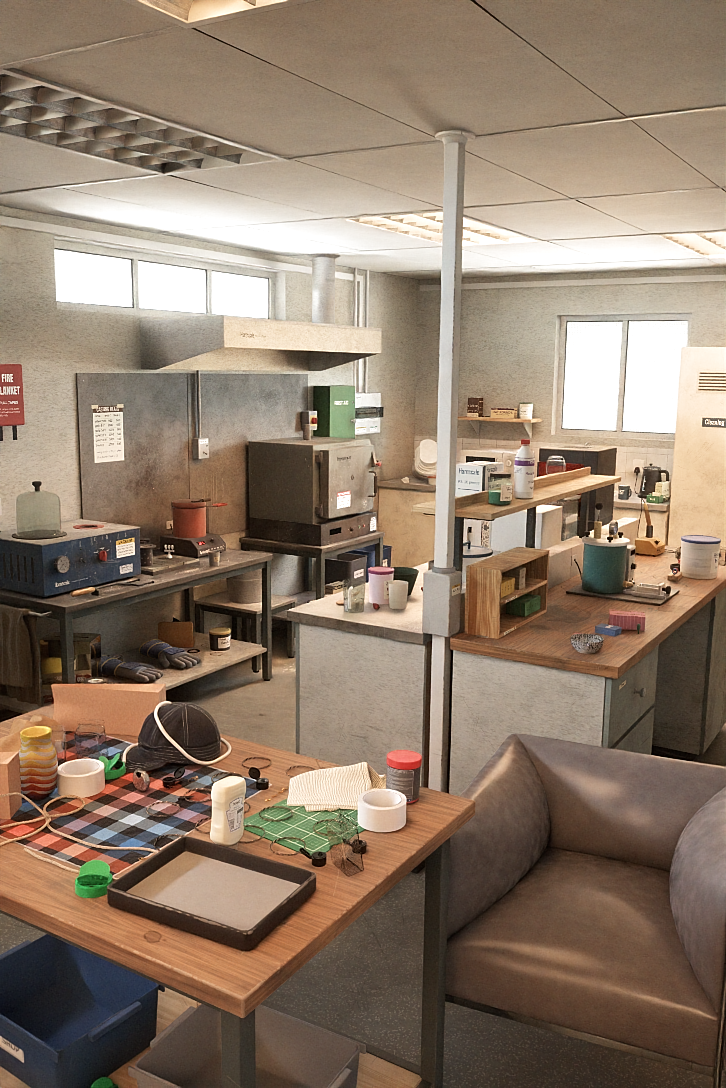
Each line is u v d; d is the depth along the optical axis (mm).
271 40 2172
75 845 1884
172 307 5654
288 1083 2168
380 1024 2676
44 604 4295
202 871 1781
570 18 2009
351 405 6945
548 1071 2506
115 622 5381
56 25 2095
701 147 3136
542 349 7399
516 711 3170
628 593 3875
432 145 3167
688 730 4350
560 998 2210
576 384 7411
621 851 2618
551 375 7392
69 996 2456
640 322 7094
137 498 5409
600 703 3015
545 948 2261
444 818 2022
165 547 5158
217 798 1810
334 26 2076
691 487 6420
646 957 2205
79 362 4973
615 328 7194
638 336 7116
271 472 6074
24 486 4761
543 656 3070
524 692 3145
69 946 2472
